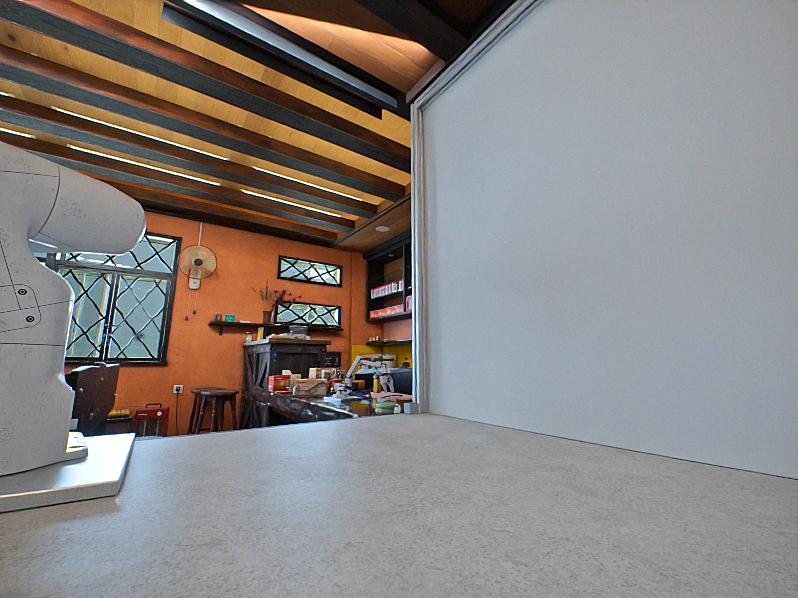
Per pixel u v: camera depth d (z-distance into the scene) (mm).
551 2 720
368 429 686
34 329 387
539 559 234
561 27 693
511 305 725
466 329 825
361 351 4876
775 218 410
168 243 3831
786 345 391
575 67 658
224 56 2144
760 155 427
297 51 1743
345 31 1653
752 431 407
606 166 590
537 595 197
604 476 400
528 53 758
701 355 457
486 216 811
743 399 417
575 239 624
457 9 1546
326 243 4801
